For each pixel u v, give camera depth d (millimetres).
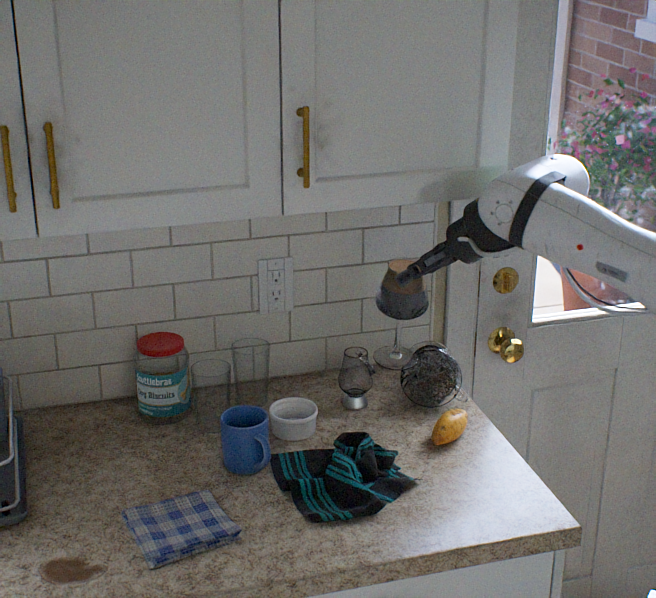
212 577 1576
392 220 2106
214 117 1609
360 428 1981
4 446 1909
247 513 1728
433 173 1739
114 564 1604
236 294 2070
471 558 1657
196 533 1659
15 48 1484
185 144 1612
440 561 1641
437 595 1678
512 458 1886
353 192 1711
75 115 1549
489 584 1700
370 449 1801
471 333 2250
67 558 1616
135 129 1582
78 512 1728
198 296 2049
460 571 1673
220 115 1610
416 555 1628
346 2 1600
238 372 2136
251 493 1781
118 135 1578
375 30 1630
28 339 1984
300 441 1937
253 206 1672
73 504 1749
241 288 2068
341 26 1612
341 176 1702
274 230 2043
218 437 1949
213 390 2117
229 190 1651
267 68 1596
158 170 1615
